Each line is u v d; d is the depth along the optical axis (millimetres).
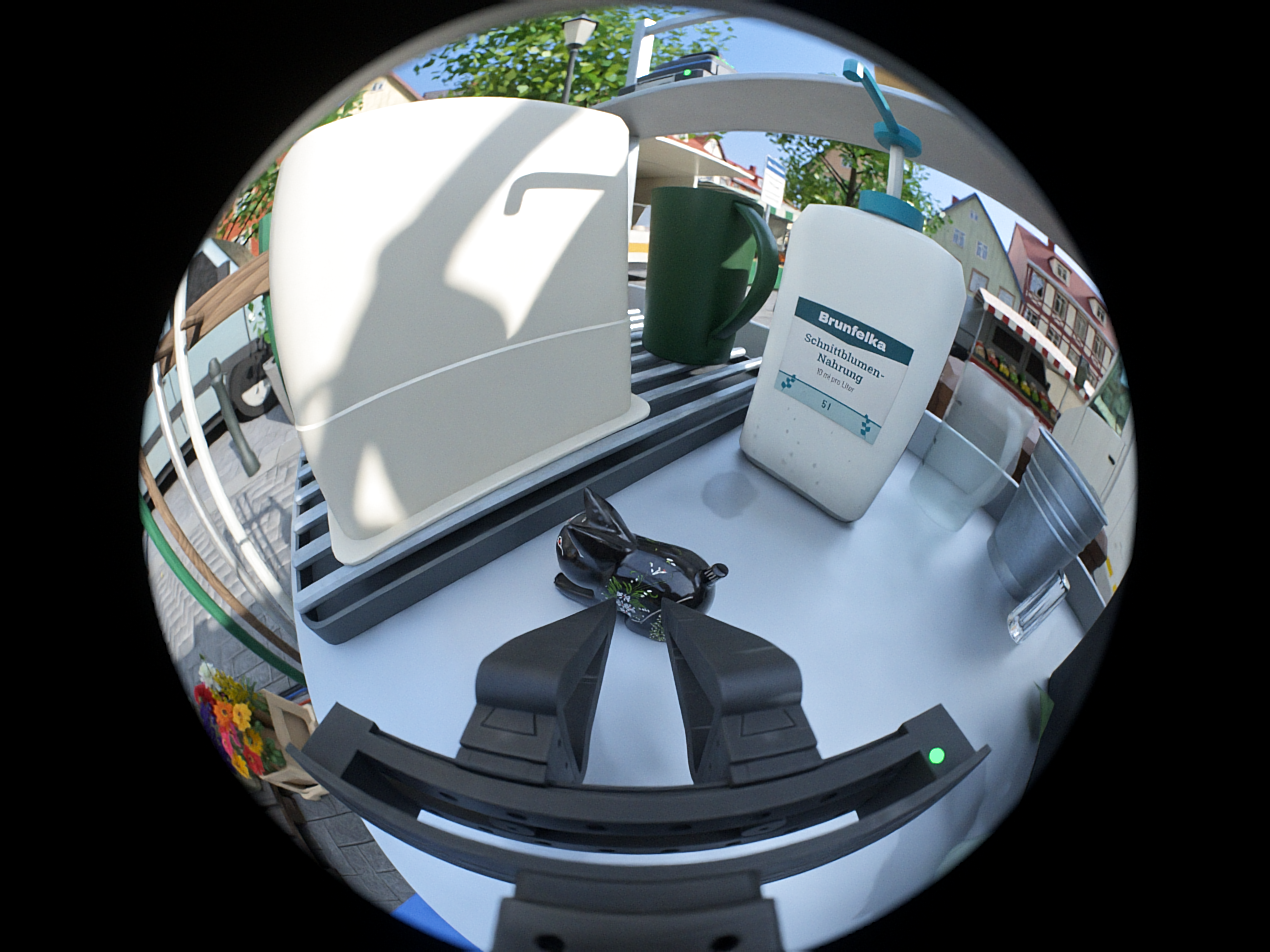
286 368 82
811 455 233
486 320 146
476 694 58
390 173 65
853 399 189
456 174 88
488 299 140
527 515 194
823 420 214
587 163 124
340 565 162
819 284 171
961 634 155
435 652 142
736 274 290
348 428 115
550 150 107
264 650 335
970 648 144
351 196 59
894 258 124
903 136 68
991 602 172
